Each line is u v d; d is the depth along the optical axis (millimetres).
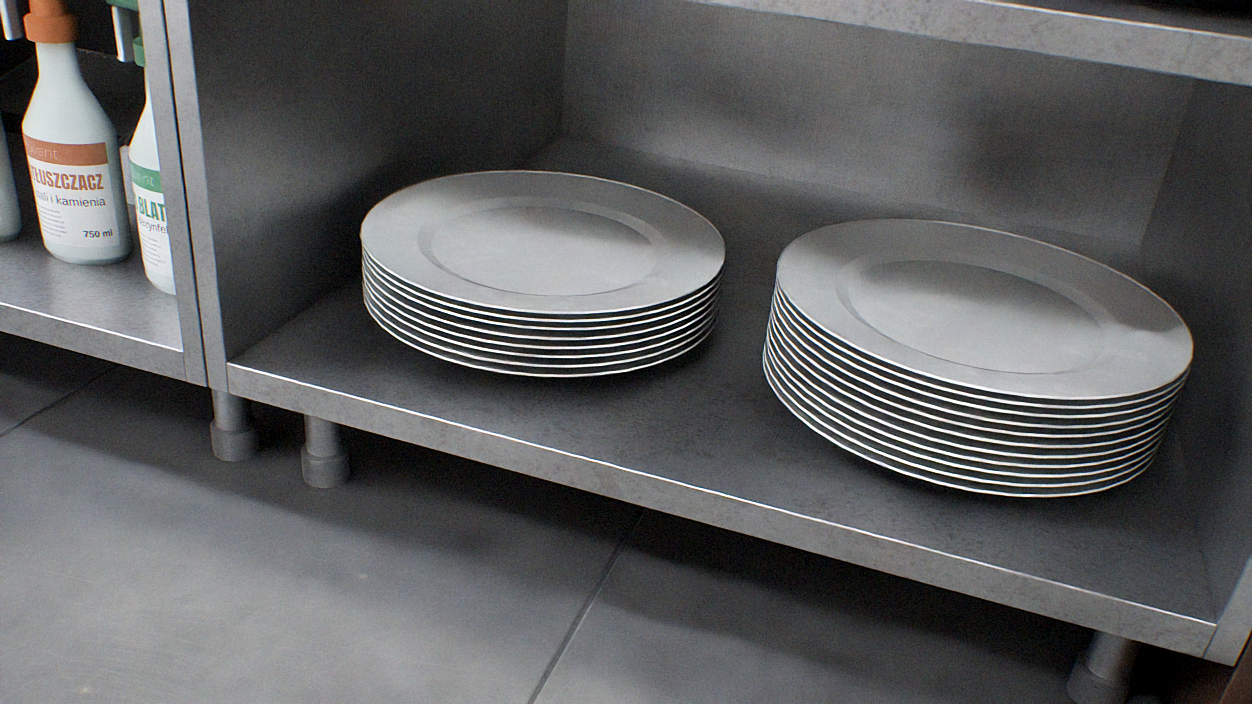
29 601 865
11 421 1079
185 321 894
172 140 816
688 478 810
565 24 1435
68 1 1538
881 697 852
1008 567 749
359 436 1108
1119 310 911
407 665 839
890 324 865
